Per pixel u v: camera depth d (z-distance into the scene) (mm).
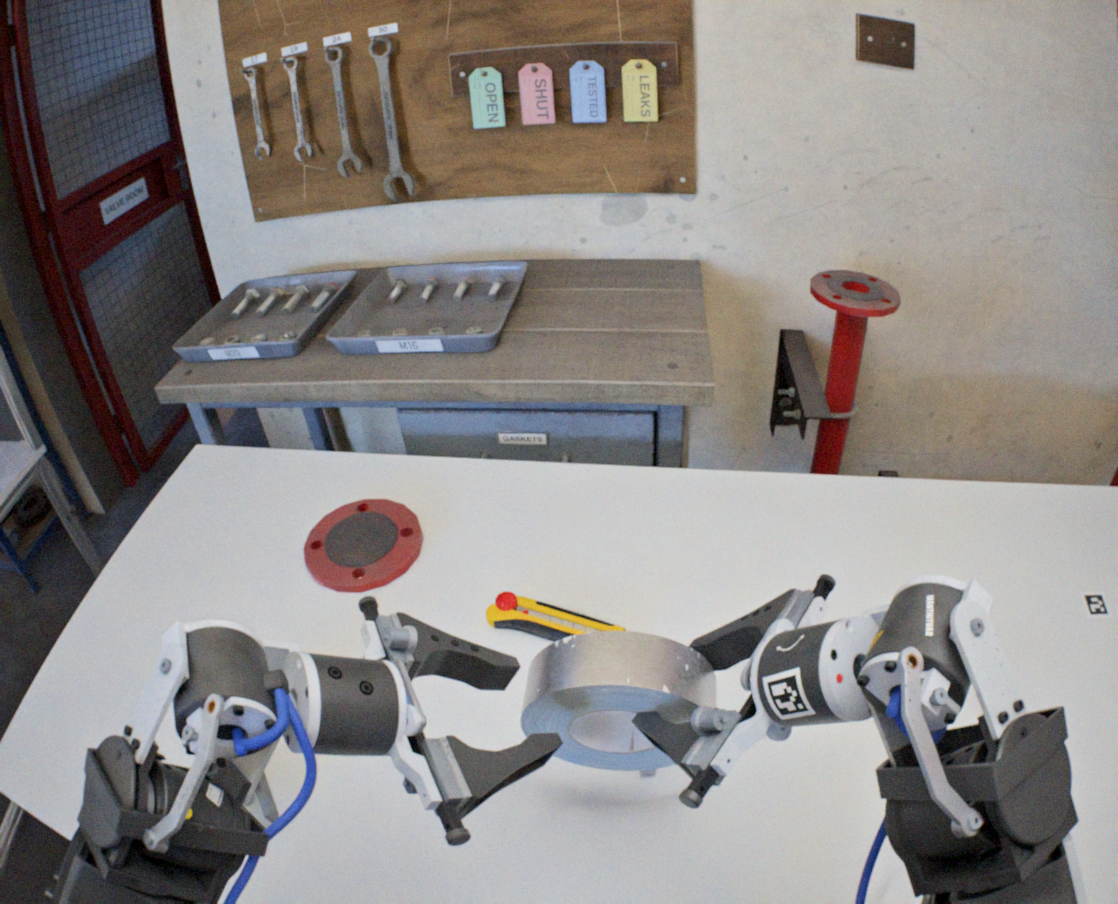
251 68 1111
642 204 1286
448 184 1282
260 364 1109
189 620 776
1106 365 1309
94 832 228
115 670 703
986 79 987
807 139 1152
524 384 999
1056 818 204
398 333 1124
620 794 590
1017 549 780
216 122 1229
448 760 333
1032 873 194
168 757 611
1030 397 1409
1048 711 243
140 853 240
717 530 865
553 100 1127
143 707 267
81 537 1368
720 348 1464
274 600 805
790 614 402
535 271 1318
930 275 1278
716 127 1167
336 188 1303
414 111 1189
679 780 597
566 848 547
